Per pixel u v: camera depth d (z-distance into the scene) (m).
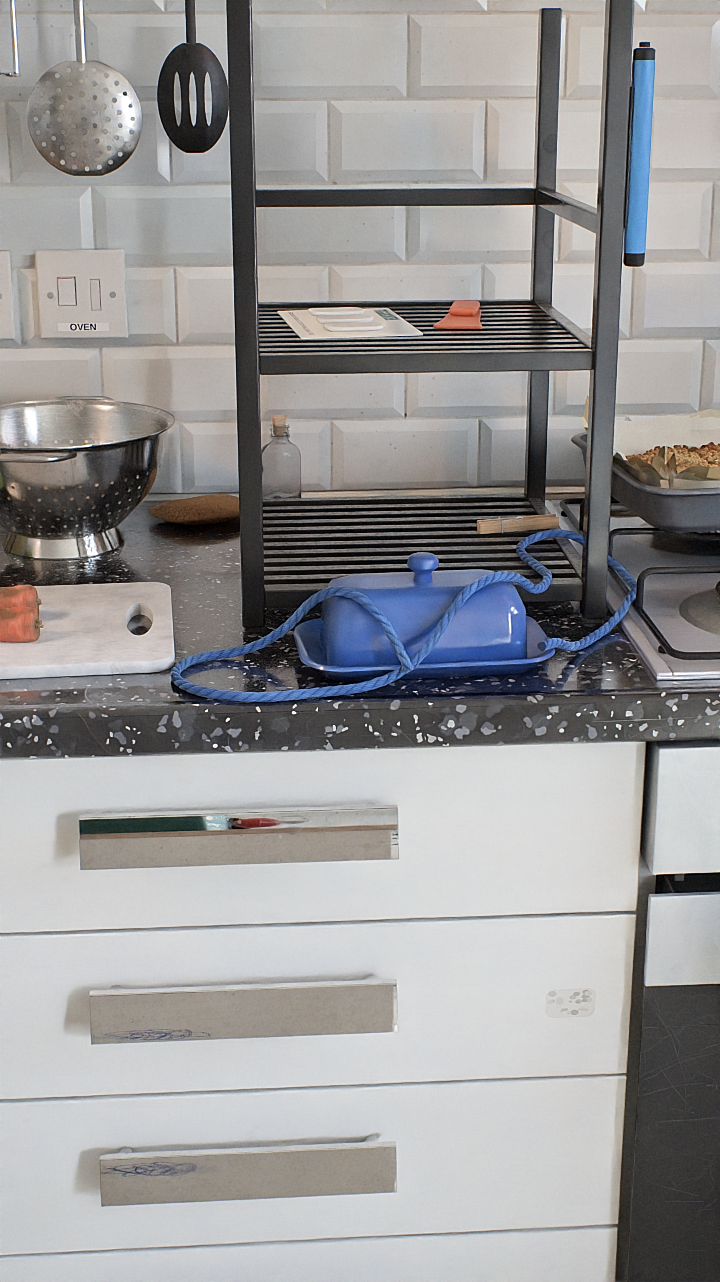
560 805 1.247
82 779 1.212
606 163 1.236
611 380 1.288
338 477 1.743
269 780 1.223
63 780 1.212
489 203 1.521
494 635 1.233
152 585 1.419
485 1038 1.307
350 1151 1.303
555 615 1.373
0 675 1.231
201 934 1.260
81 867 1.200
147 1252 1.348
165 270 1.664
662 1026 1.292
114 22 1.585
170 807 1.225
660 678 1.229
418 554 1.251
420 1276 1.375
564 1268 1.383
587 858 1.263
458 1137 1.334
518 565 1.404
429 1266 1.372
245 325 1.254
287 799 1.229
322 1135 1.324
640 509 1.458
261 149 1.631
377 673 1.217
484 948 1.281
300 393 1.710
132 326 1.676
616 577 1.430
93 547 1.537
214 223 1.650
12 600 1.313
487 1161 1.344
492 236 1.674
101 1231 1.338
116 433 1.632
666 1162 1.332
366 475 1.743
